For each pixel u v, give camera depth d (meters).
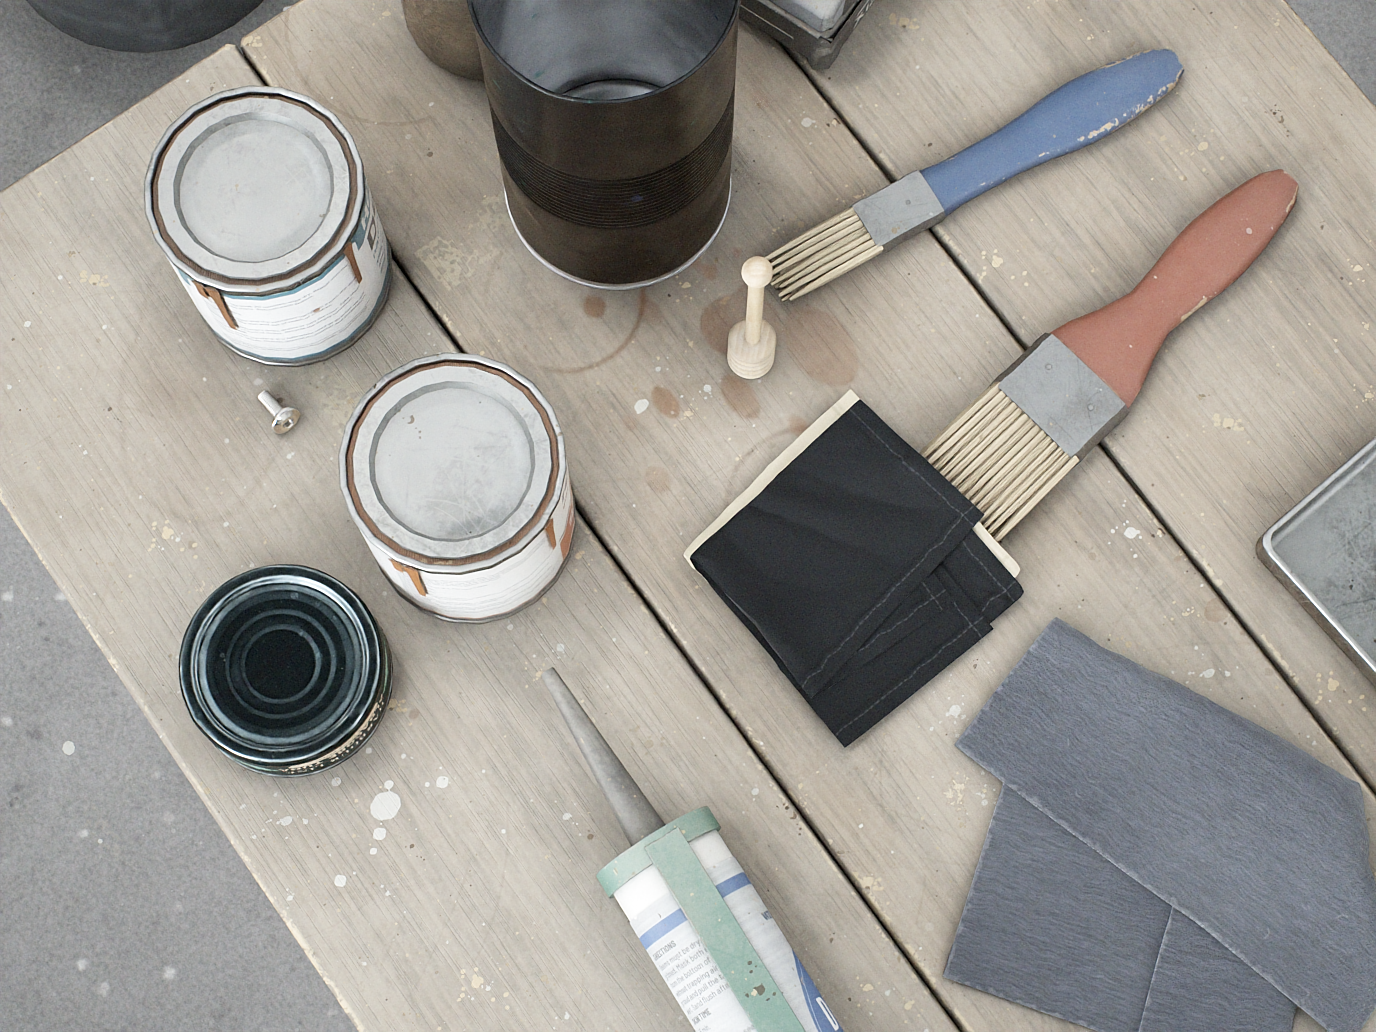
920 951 0.982
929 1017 0.976
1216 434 1.035
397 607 1.016
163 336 1.045
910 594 1.009
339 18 1.081
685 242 1.023
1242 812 0.979
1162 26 1.081
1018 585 1.008
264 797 0.997
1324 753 1.002
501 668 1.010
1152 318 1.032
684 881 0.937
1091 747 0.995
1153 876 0.981
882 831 0.994
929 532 1.011
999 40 1.079
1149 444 1.034
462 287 1.050
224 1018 1.777
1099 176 1.063
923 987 0.980
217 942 1.791
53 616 1.850
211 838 1.809
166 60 1.962
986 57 1.077
